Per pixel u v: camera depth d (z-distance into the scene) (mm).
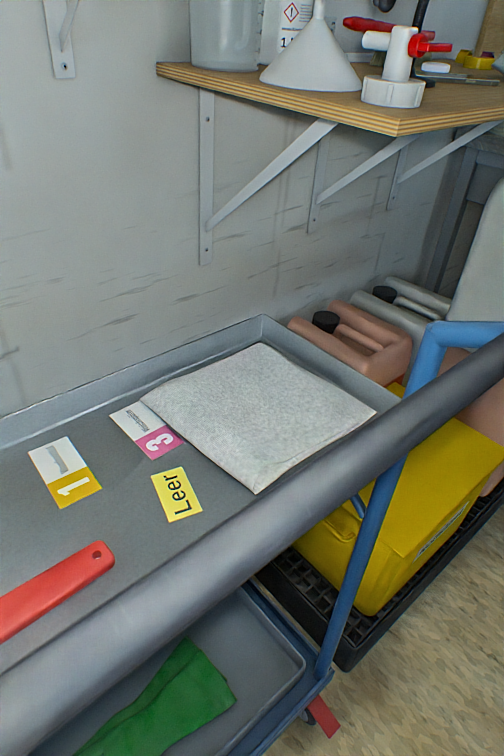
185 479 481
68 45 676
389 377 1226
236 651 957
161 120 823
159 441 519
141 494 464
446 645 1120
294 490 246
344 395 595
